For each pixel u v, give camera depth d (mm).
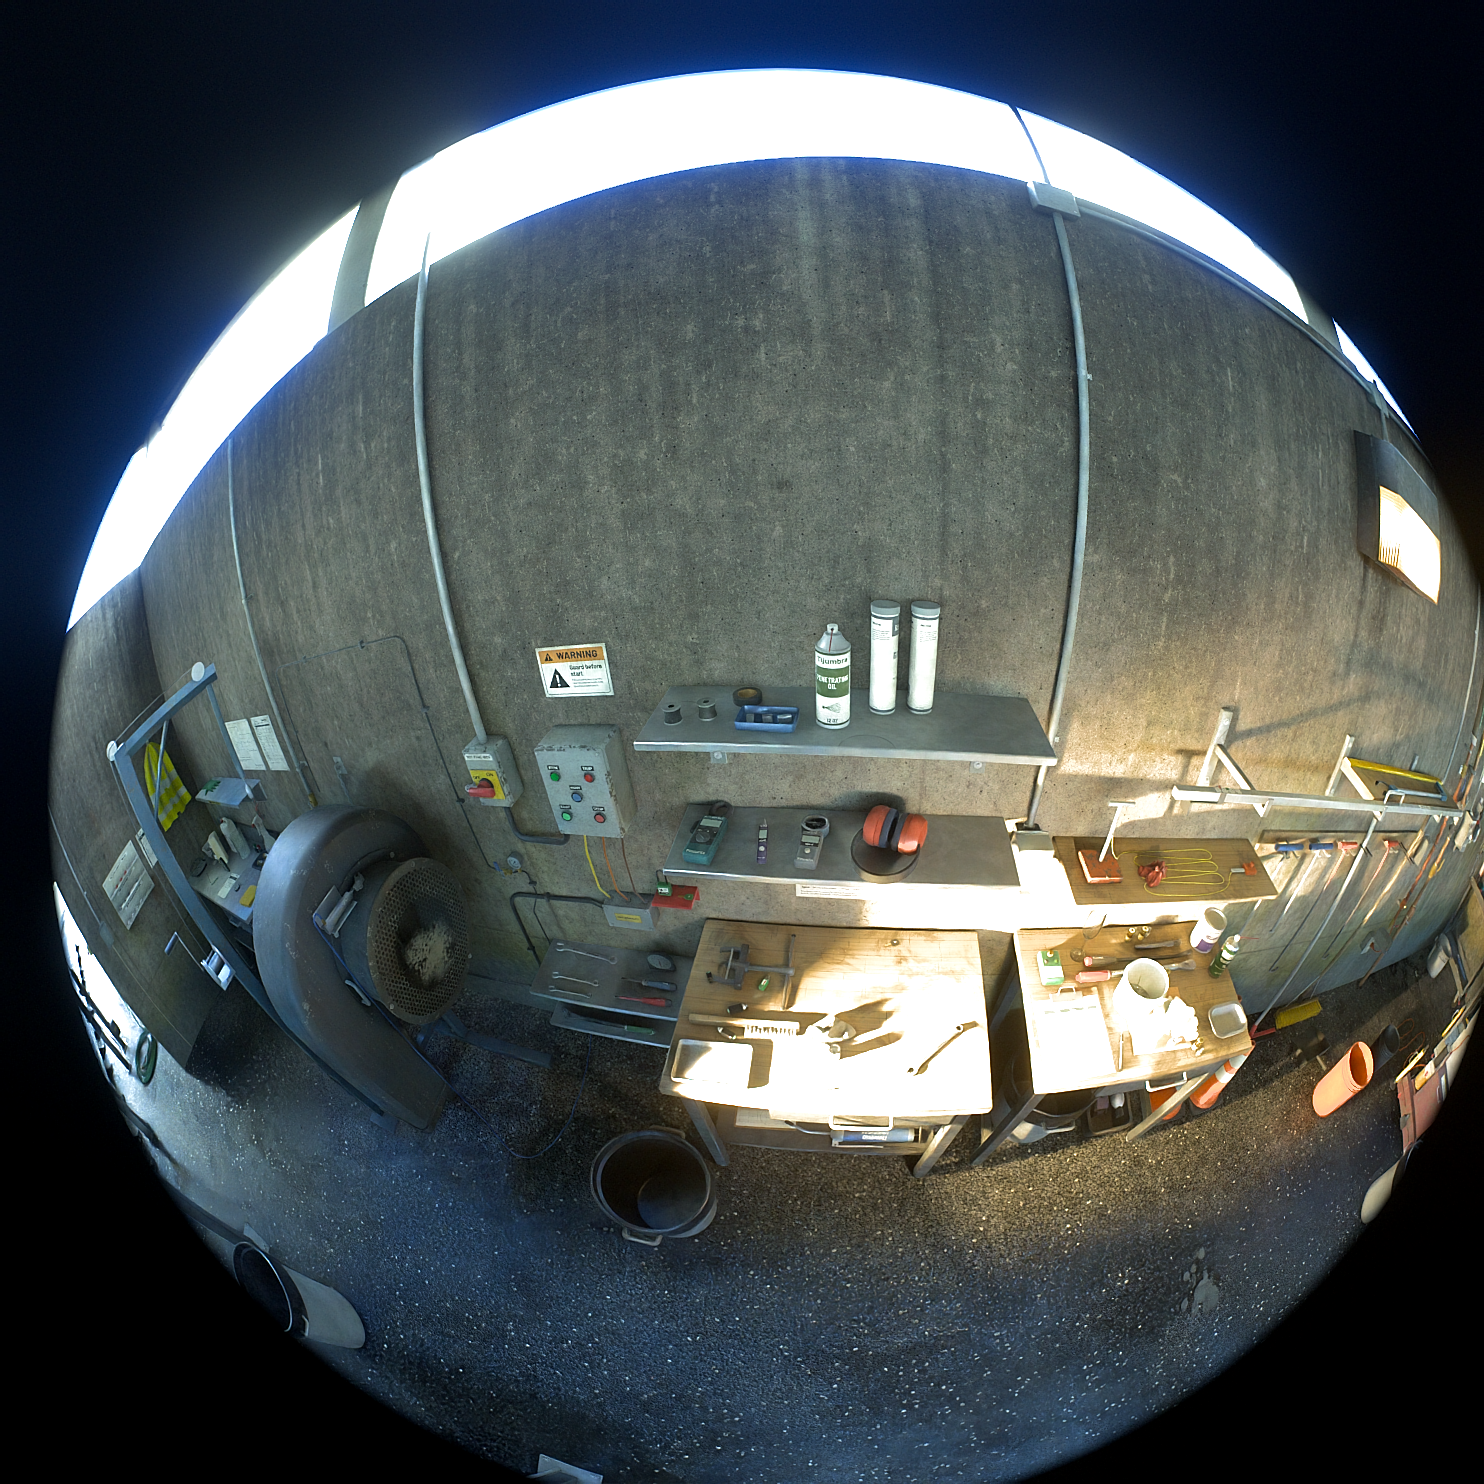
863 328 772
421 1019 1336
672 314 778
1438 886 1221
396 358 774
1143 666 1107
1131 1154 1592
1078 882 1284
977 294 671
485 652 1318
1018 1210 1527
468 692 1335
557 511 1078
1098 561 988
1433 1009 1090
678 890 1710
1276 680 1019
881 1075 1306
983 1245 1429
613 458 997
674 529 1092
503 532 1113
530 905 1929
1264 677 1027
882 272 675
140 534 900
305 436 871
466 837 1764
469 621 1266
